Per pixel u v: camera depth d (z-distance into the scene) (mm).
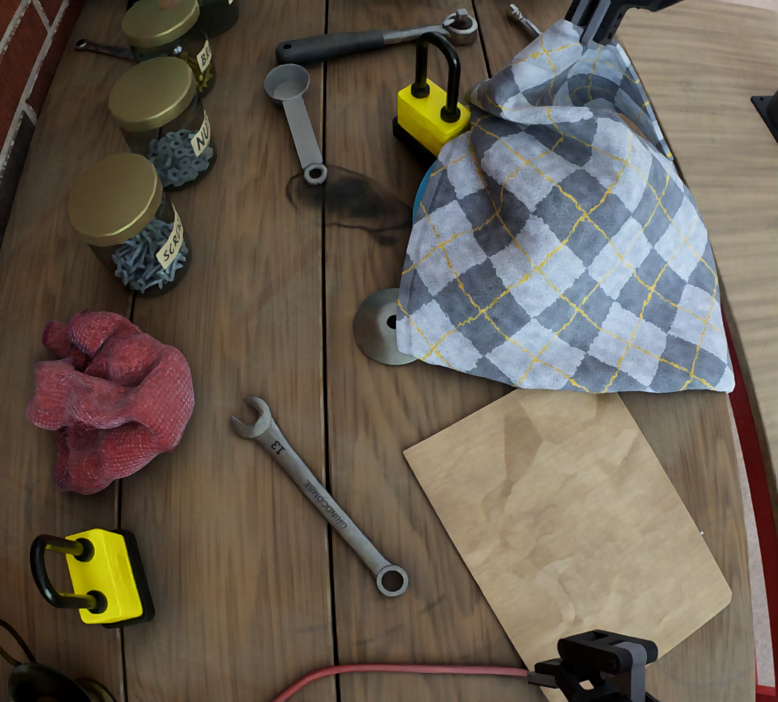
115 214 397
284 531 429
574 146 426
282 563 421
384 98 555
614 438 448
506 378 450
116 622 383
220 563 421
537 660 393
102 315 431
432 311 463
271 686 392
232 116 550
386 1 606
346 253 500
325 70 591
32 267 500
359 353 472
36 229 513
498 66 571
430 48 579
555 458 444
